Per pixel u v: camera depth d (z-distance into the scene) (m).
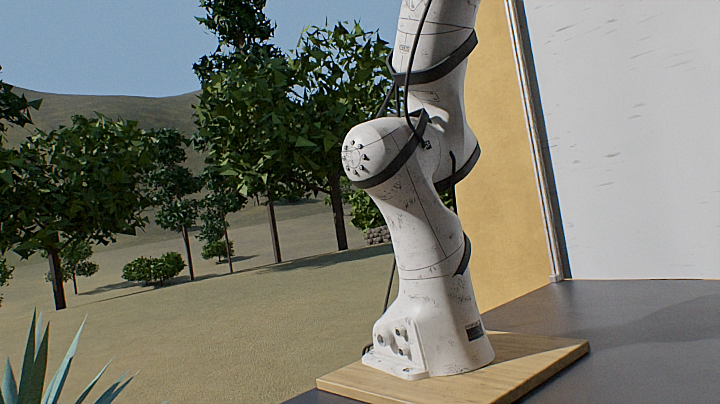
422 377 0.756
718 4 1.027
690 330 0.814
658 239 1.169
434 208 0.763
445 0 0.699
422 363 0.761
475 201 2.508
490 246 2.474
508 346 0.835
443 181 0.831
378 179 0.732
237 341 5.088
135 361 4.988
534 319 1.024
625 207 1.210
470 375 0.737
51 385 2.823
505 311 1.124
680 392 0.614
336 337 4.577
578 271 1.319
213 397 3.531
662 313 0.923
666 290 1.069
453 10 0.703
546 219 1.344
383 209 0.787
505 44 2.274
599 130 1.231
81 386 4.412
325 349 4.249
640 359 0.733
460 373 0.752
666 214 1.151
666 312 0.925
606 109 1.214
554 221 1.352
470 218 2.544
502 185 2.378
